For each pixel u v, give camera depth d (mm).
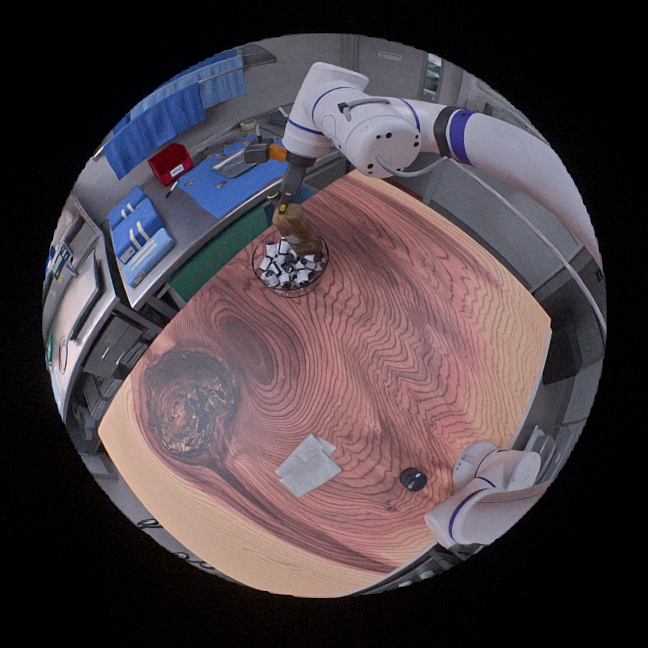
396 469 568
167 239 724
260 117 1246
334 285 788
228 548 424
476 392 644
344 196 956
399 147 211
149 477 511
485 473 386
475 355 692
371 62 1004
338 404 649
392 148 210
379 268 813
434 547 898
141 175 926
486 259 843
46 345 579
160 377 665
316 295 775
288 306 761
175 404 634
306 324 738
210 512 491
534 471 280
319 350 708
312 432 618
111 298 696
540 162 103
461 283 795
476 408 624
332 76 195
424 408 636
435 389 657
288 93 1217
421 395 652
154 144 661
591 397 704
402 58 788
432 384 663
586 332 962
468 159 213
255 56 618
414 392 656
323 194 961
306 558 431
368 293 777
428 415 627
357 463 581
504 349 695
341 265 817
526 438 1198
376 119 180
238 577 331
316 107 228
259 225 1085
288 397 656
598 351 787
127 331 889
